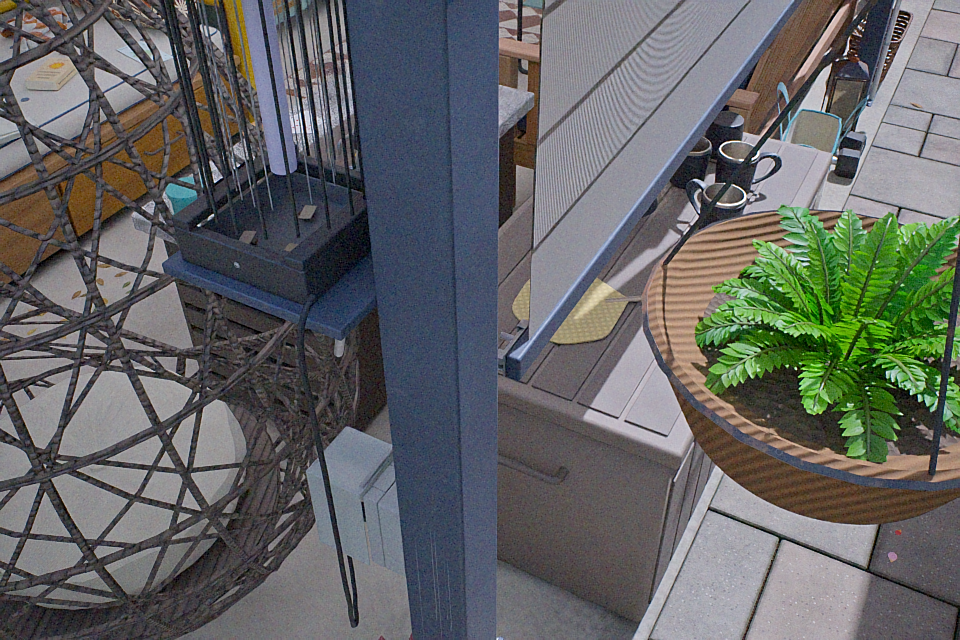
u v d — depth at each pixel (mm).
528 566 2011
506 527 1965
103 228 3148
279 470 1708
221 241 785
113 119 970
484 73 661
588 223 1064
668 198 2169
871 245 614
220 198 820
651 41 1057
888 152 3491
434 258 719
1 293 1771
